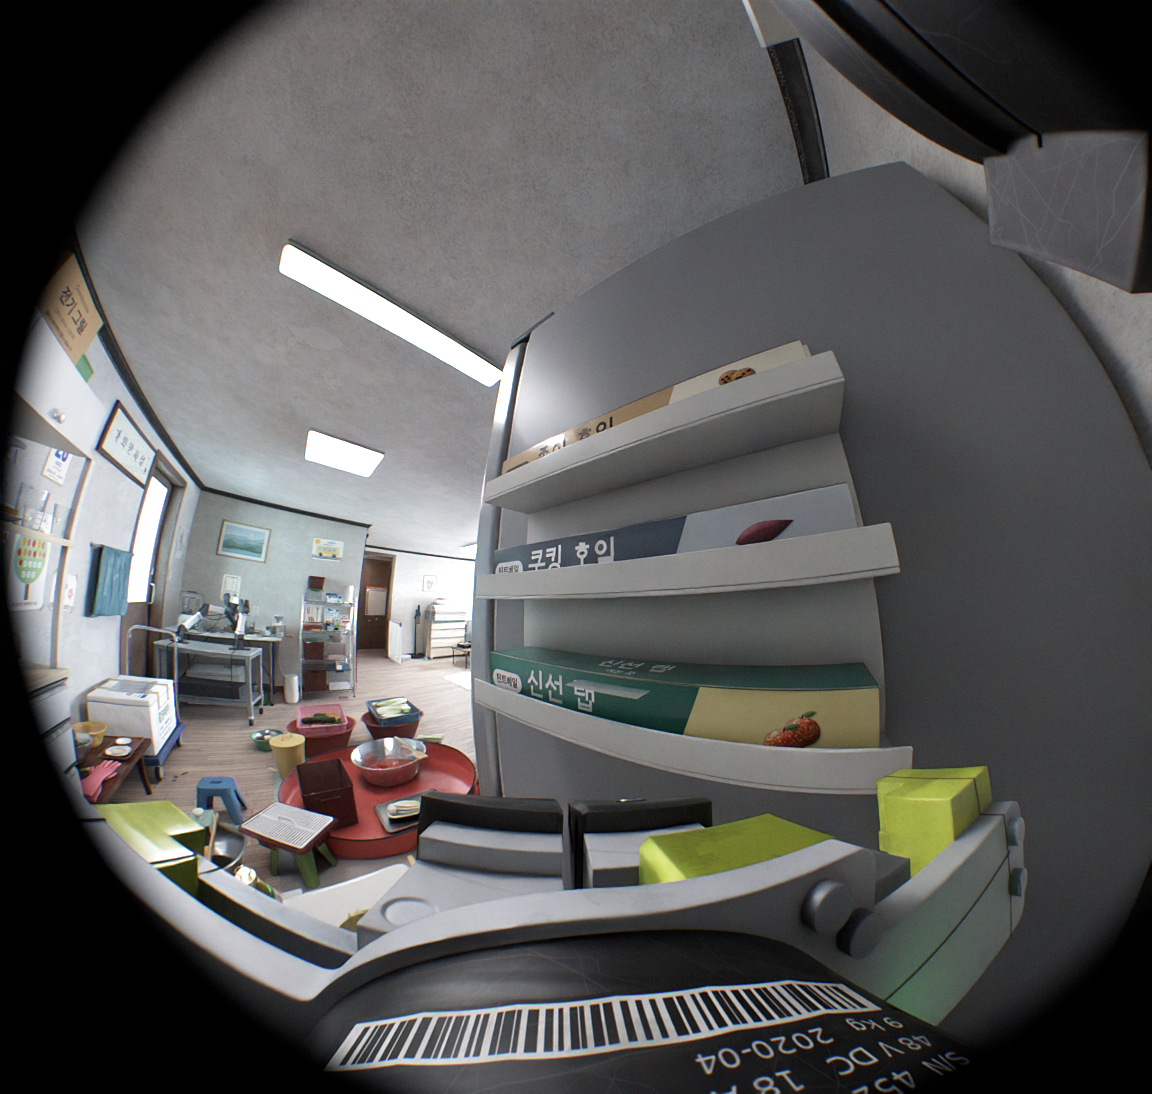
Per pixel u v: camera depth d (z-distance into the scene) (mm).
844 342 198
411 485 2157
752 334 244
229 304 402
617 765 221
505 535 373
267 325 560
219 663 1321
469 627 5820
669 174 486
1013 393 123
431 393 1175
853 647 155
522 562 255
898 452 166
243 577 1767
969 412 141
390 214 444
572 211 564
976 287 138
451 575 5980
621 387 317
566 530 306
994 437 130
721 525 168
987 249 130
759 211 272
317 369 848
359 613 4882
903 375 170
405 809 949
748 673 165
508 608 339
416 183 396
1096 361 79
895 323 176
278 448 1282
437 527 3525
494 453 440
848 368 193
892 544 111
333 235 423
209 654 966
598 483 264
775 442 201
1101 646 66
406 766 1241
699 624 211
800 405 158
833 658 160
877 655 147
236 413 863
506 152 392
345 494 2181
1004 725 94
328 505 2405
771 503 155
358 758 1196
